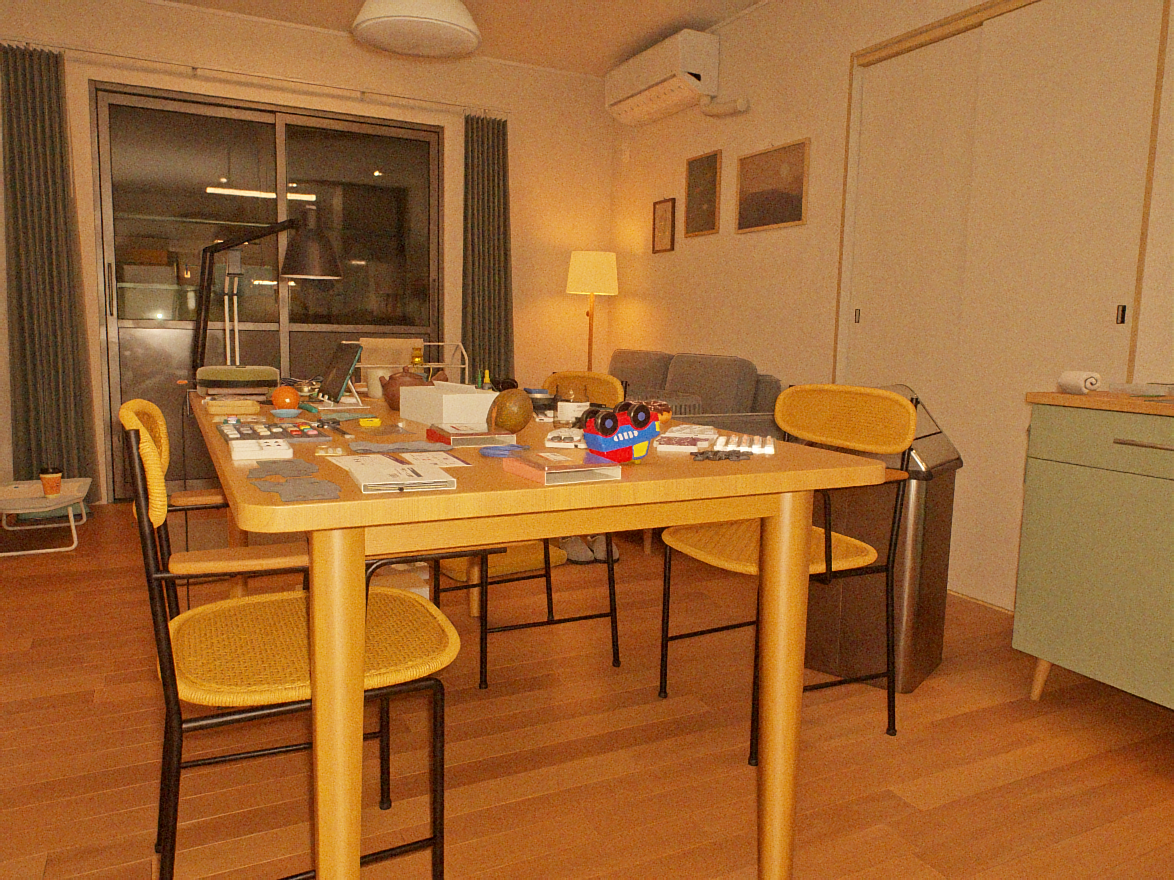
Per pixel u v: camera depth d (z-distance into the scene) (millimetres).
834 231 3521
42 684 2124
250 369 2063
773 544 1311
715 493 1120
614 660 2324
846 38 3424
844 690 2205
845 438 2073
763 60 3891
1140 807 1684
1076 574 2010
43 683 2129
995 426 2895
